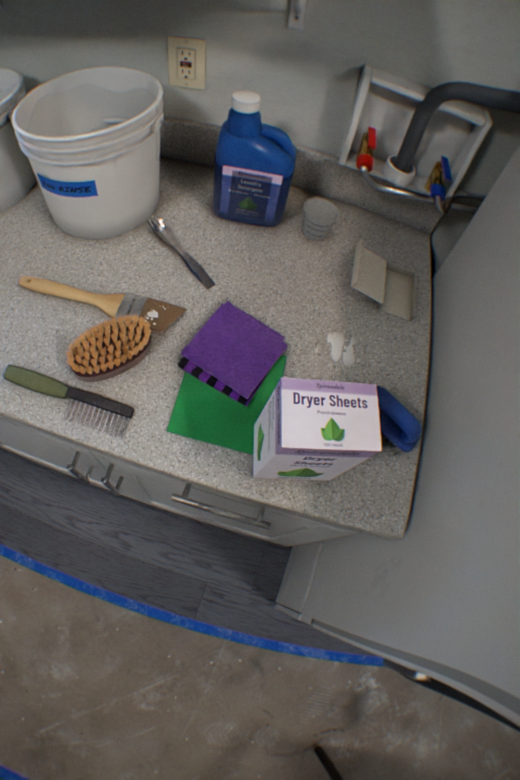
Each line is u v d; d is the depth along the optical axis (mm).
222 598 1337
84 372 618
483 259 561
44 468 1503
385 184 714
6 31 614
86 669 1222
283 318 688
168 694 1193
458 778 1037
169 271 721
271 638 1278
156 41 596
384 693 1163
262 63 589
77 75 620
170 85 680
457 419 555
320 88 599
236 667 1236
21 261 733
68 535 1412
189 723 1145
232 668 1234
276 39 536
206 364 634
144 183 679
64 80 618
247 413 622
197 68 630
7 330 677
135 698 1183
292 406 446
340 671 1214
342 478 588
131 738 1115
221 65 616
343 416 443
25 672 1200
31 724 1115
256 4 488
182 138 779
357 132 649
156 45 605
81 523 1430
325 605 840
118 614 1308
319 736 1109
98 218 697
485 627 313
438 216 722
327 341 673
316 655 1245
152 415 623
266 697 1185
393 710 1132
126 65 659
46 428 615
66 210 684
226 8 507
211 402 629
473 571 379
